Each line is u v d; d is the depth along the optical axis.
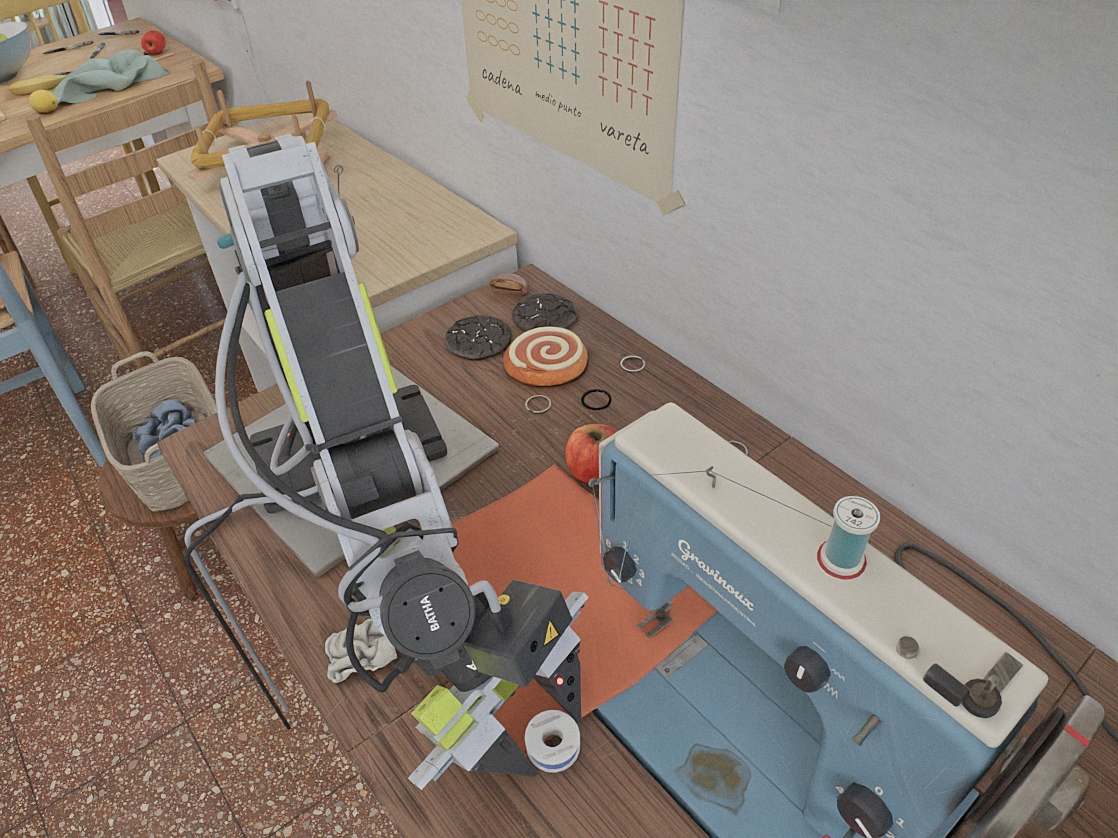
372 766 0.665
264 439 0.932
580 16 0.905
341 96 1.538
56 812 1.353
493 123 1.159
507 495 0.883
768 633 0.524
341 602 0.788
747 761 0.654
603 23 0.881
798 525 0.513
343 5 1.354
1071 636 0.727
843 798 0.516
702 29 0.778
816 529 0.510
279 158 0.541
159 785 1.395
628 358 1.051
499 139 1.167
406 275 1.142
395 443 0.596
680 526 0.550
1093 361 0.618
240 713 1.501
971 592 0.770
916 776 0.463
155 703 1.516
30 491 1.944
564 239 1.156
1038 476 0.710
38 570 1.760
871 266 0.755
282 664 1.579
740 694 0.699
